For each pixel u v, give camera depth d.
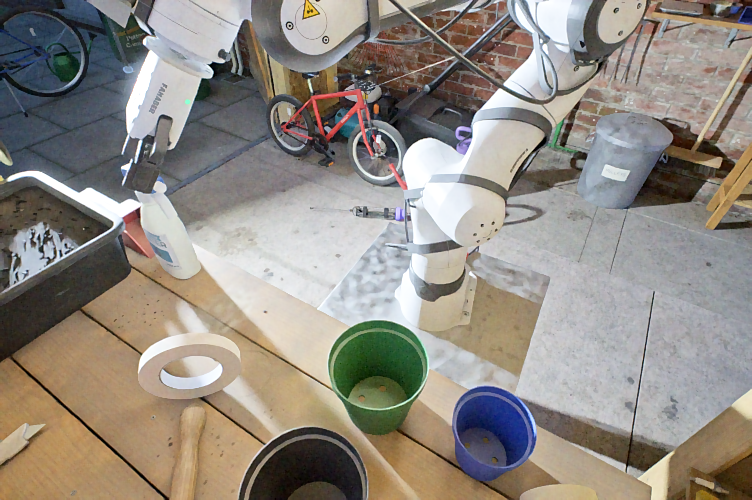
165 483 0.515
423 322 0.901
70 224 0.740
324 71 3.232
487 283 1.019
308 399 0.600
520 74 0.638
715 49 2.002
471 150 0.653
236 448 0.548
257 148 2.822
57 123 3.037
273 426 0.570
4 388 0.603
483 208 0.627
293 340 0.675
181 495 0.482
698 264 2.057
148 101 0.449
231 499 0.503
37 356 0.644
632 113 2.165
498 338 0.898
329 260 2.024
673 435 1.420
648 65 2.177
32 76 3.695
